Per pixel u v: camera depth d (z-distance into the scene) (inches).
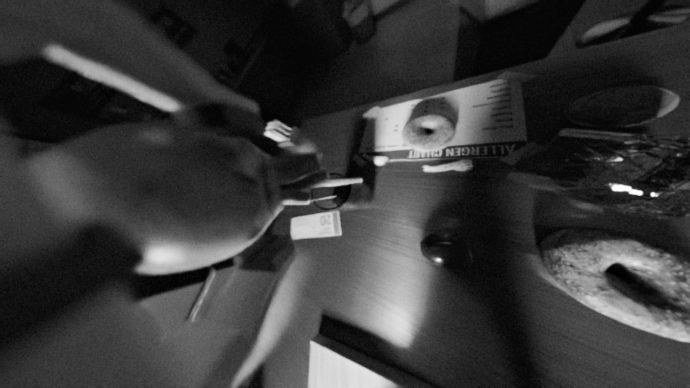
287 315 11.32
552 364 5.22
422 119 10.09
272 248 2.39
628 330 4.78
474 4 25.47
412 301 7.82
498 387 5.59
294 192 3.17
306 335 10.01
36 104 49.72
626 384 4.50
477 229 7.57
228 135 2.09
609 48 7.55
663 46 6.65
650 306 4.15
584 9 38.40
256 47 86.59
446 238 7.32
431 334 7.01
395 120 12.96
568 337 5.25
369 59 83.10
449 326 6.81
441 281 7.53
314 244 12.51
